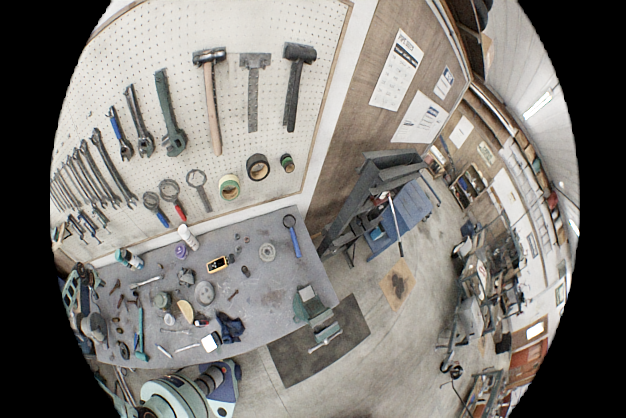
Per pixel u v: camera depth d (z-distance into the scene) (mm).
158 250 684
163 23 127
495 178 2736
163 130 344
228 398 691
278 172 826
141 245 586
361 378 1219
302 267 951
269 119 572
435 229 2891
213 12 199
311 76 511
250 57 362
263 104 512
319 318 641
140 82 186
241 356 1116
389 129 1039
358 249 2159
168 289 603
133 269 516
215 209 767
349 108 738
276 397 956
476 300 1333
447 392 958
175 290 602
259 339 661
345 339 1468
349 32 430
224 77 366
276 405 899
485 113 2547
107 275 355
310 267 964
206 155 526
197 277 720
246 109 491
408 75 687
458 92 1048
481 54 440
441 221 3126
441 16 370
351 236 1213
